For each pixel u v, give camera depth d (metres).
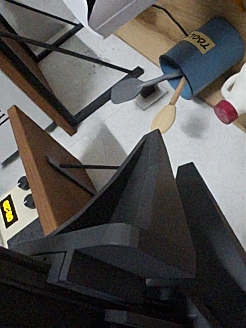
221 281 0.108
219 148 0.541
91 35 1.016
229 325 0.097
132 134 0.664
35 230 0.442
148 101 0.686
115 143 0.673
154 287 0.096
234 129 0.548
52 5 1.077
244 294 0.099
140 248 0.055
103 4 0.230
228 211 0.471
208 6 0.497
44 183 0.358
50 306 0.066
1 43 0.532
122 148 0.654
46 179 0.375
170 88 0.688
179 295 0.088
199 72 0.480
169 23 0.698
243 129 0.526
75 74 0.920
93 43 0.977
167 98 0.674
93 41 0.984
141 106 0.688
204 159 0.543
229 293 0.103
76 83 0.889
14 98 0.666
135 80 0.601
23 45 1.014
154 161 0.100
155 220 0.064
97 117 0.755
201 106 0.615
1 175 0.810
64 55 1.026
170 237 0.064
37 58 1.076
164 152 0.111
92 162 0.674
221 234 0.116
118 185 0.111
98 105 0.762
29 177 0.369
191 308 0.082
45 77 1.001
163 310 0.093
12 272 0.058
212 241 0.118
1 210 0.494
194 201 0.134
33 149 0.414
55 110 0.675
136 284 0.074
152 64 0.768
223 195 0.489
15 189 0.505
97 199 0.102
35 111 0.719
